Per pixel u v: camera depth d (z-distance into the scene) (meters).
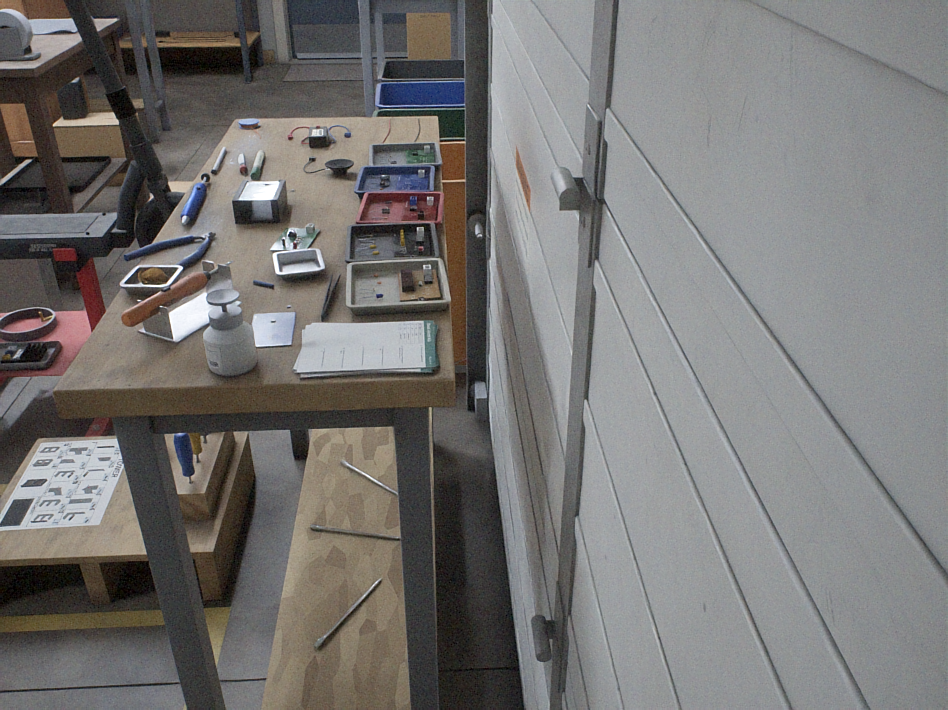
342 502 1.725
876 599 0.272
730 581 0.400
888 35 0.249
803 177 0.316
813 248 0.309
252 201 1.363
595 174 0.680
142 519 1.029
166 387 0.906
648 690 0.579
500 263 1.690
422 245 1.209
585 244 0.727
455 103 3.131
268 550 1.865
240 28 5.372
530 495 1.275
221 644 1.645
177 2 5.800
